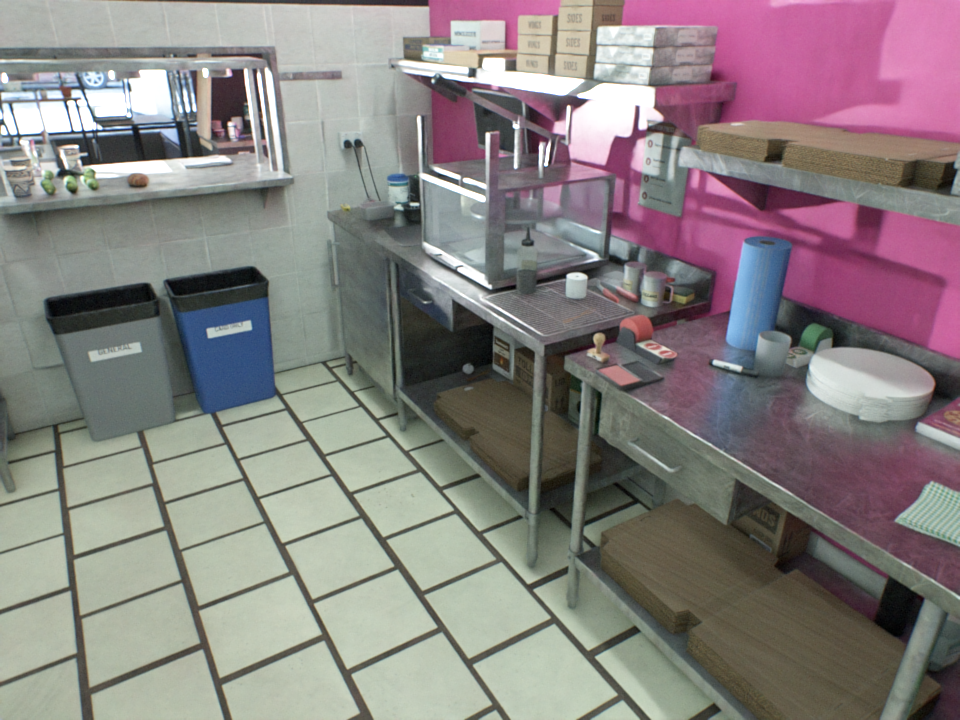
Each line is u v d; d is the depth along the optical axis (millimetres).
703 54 2022
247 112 5572
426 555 2524
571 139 2789
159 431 3274
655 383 1809
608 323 2166
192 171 3401
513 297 2366
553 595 2353
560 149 2600
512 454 2578
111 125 7176
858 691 1654
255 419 3375
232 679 2053
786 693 1647
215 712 1956
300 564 2481
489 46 2961
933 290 1739
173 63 3013
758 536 2153
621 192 2611
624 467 2610
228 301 3224
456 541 2592
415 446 3167
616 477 2582
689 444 1605
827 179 1561
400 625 2234
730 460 1508
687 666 1820
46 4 2729
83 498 2819
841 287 1944
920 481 1432
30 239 2994
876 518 1325
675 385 1800
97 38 2851
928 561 1221
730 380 1827
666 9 2245
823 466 1477
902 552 1241
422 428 3307
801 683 1672
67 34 2796
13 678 2059
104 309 2961
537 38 2349
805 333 1932
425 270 2616
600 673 2076
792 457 1506
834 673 1698
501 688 2026
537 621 2251
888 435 1589
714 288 2332
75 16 2788
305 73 3311
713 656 1764
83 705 1978
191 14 2987
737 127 1848
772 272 1885
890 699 1327
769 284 1900
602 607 2306
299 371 3835
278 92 3281
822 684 1670
